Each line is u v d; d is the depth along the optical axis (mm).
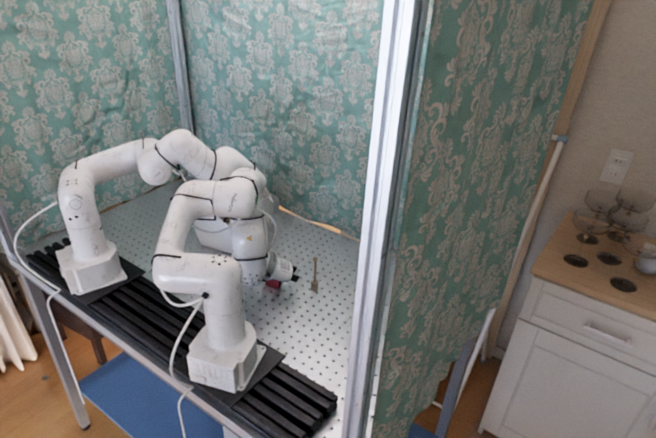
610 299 1393
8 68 1291
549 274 1473
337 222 1622
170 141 1172
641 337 1380
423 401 1019
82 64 1459
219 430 1685
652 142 1563
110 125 1598
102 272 1260
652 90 1505
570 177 1761
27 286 1506
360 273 589
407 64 439
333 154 1506
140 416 1723
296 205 1683
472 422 2005
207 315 968
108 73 1521
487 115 662
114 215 1666
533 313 1559
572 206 1801
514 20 603
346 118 1410
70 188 1150
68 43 1405
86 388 1816
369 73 1301
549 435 1729
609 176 1676
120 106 1591
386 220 531
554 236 1646
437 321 869
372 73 1297
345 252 1522
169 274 910
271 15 1416
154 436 1659
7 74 1296
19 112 1354
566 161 1745
